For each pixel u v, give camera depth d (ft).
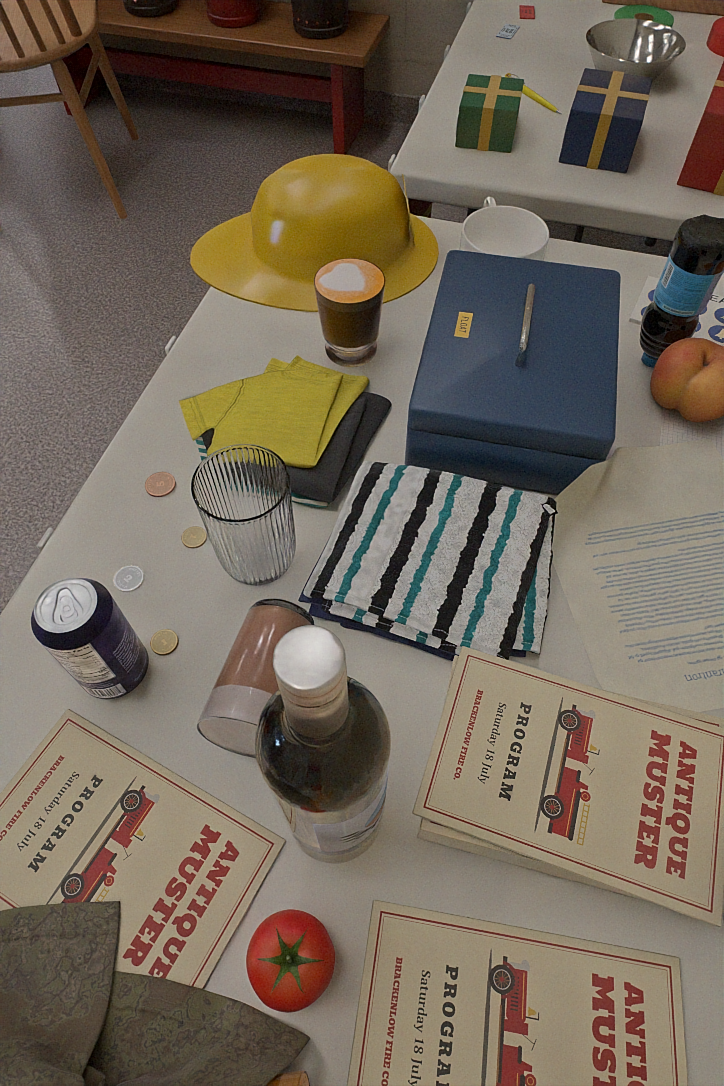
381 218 2.721
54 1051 1.432
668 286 2.313
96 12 6.601
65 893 1.664
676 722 1.764
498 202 3.343
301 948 1.483
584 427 2.067
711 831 1.623
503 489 2.150
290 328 2.758
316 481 2.243
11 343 6.278
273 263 2.837
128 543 2.215
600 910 1.646
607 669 1.971
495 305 2.367
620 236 7.068
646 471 2.351
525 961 1.581
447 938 1.607
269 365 2.615
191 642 2.028
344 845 1.476
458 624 1.945
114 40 8.465
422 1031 1.512
